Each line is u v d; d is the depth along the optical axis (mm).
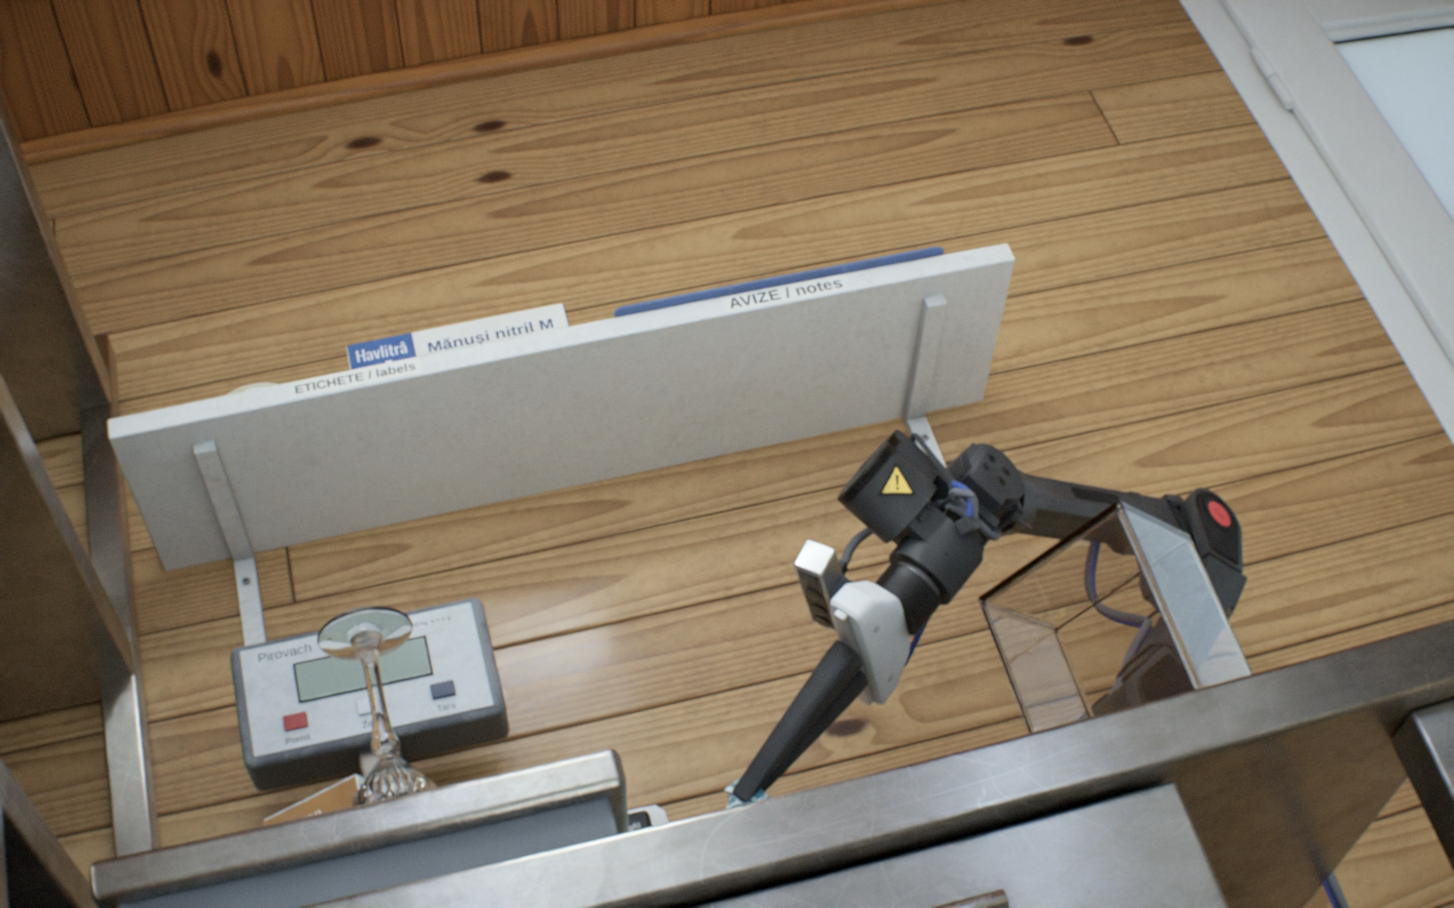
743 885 929
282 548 1705
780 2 2173
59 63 1941
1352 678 991
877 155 2036
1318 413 1833
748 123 2062
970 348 1751
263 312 1878
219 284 1900
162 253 1925
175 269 1912
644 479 1764
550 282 1911
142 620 1654
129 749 1527
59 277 1593
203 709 1602
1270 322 1906
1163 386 1849
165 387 1817
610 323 1596
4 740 1574
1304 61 2132
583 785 1020
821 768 1585
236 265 1917
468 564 1702
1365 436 1817
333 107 2064
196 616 1658
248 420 1542
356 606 1670
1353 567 1721
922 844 952
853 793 945
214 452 1545
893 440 1362
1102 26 2184
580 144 2035
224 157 2014
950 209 1989
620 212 1974
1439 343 1897
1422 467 1796
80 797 1544
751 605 1682
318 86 2066
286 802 1550
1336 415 1833
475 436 1650
